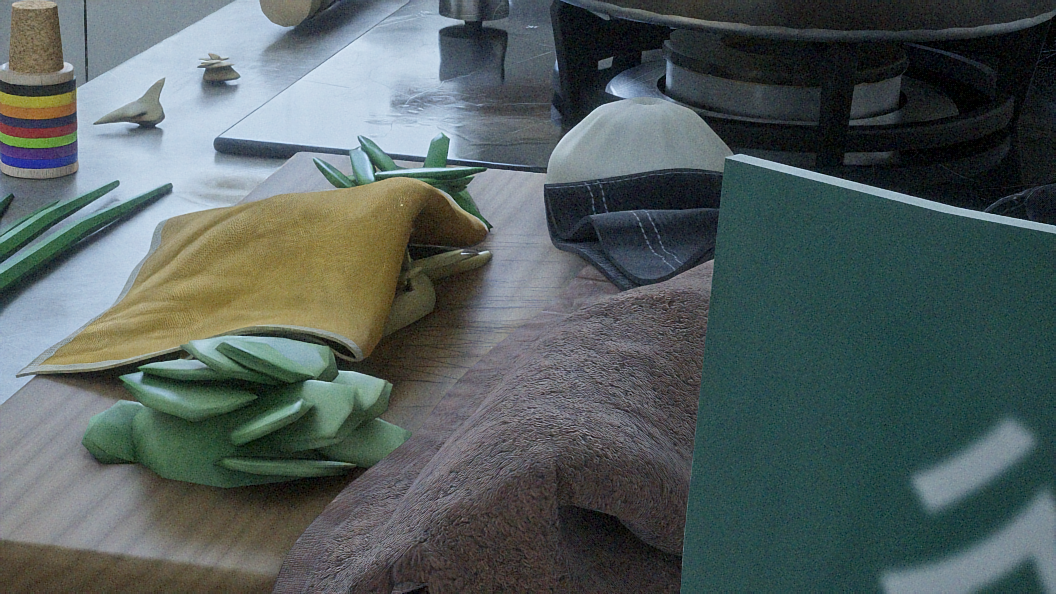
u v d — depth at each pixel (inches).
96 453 24.00
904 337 4.04
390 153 38.39
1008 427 3.86
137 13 93.97
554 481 19.19
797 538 4.20
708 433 4.40
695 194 31.35
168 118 41.08
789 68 40.80
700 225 29.88
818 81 39.10
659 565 20.57
